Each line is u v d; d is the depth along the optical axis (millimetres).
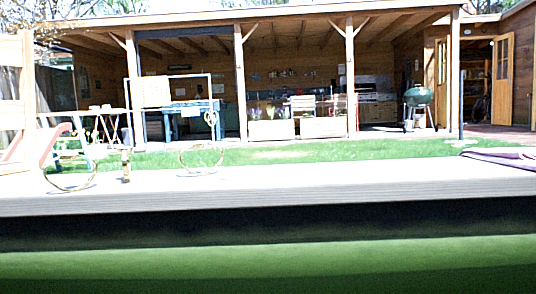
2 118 1472
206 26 7919
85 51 9648
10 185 540
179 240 512
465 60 10655
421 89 7458
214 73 11434
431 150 4306
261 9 6944
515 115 8158
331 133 7357
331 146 5584
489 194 438
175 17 7019
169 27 7235
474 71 11150
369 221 500
